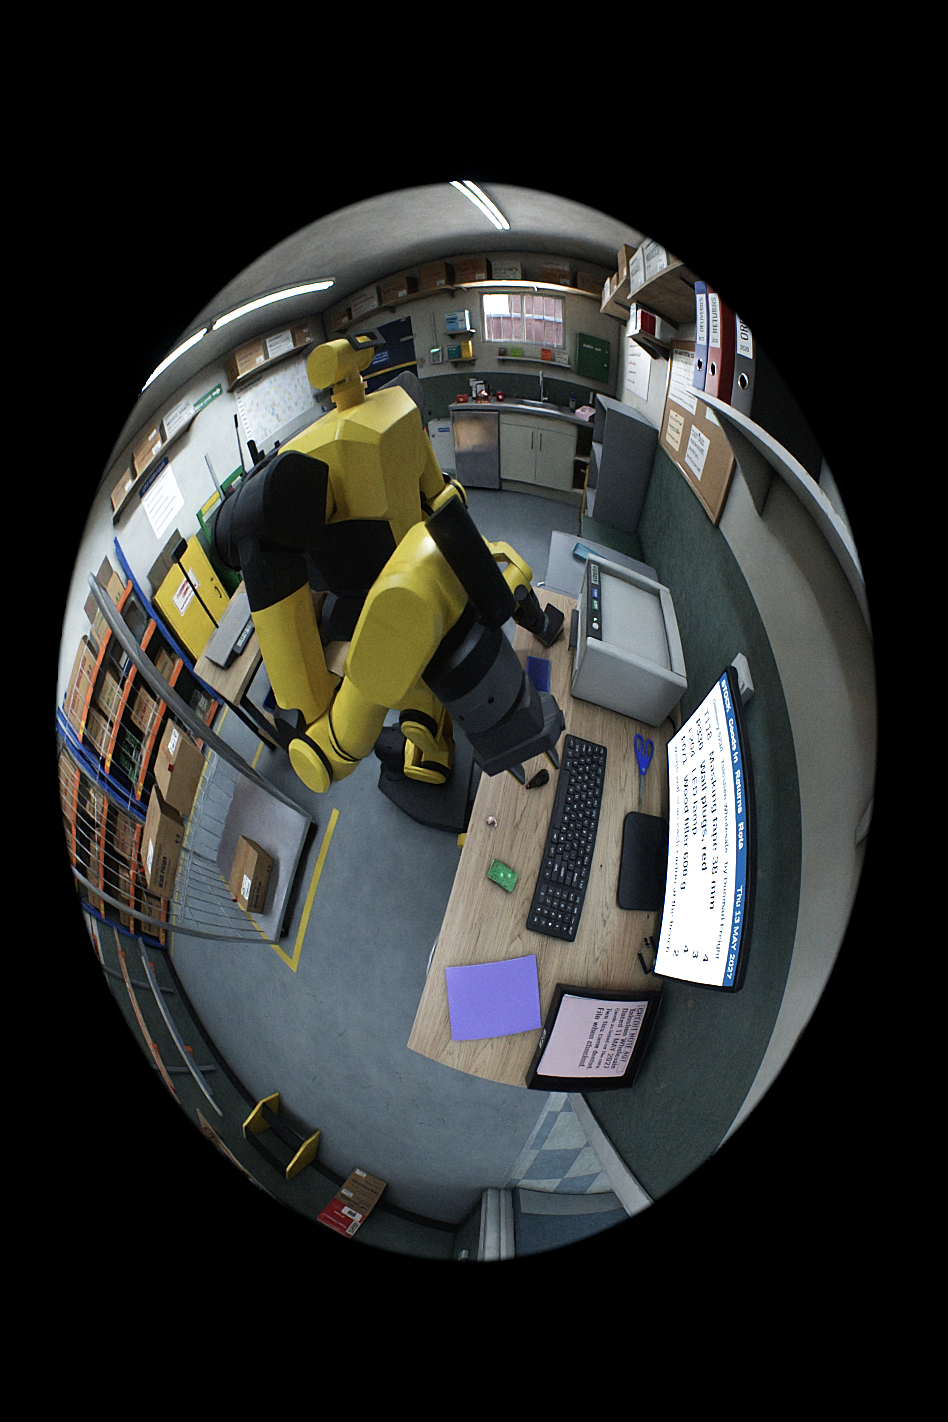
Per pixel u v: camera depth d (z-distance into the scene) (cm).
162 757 56.2
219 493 133.2
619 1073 35.8
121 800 62.7
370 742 33.3
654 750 72.7
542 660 86.7
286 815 132.2
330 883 132.5
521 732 30.0
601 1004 46.8
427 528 19.1
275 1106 54.2
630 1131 19.1
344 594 50.5
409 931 121.9
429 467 54.3
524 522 247.1
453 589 21.5
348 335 17.0
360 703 28.1
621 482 122.0
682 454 63.0
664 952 38.5
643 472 109.3
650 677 62.3
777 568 23.4
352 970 113.0
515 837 68.1
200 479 113.0
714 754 38.2
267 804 135.3
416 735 90.9
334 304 114.3
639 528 134.4
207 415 78.5
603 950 53.6
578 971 52.5
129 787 86.0
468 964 56.5
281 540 21.2
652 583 73.9
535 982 52.3
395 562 18.8
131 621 72.3
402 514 41.1
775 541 22.0
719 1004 21.3
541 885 61.0
